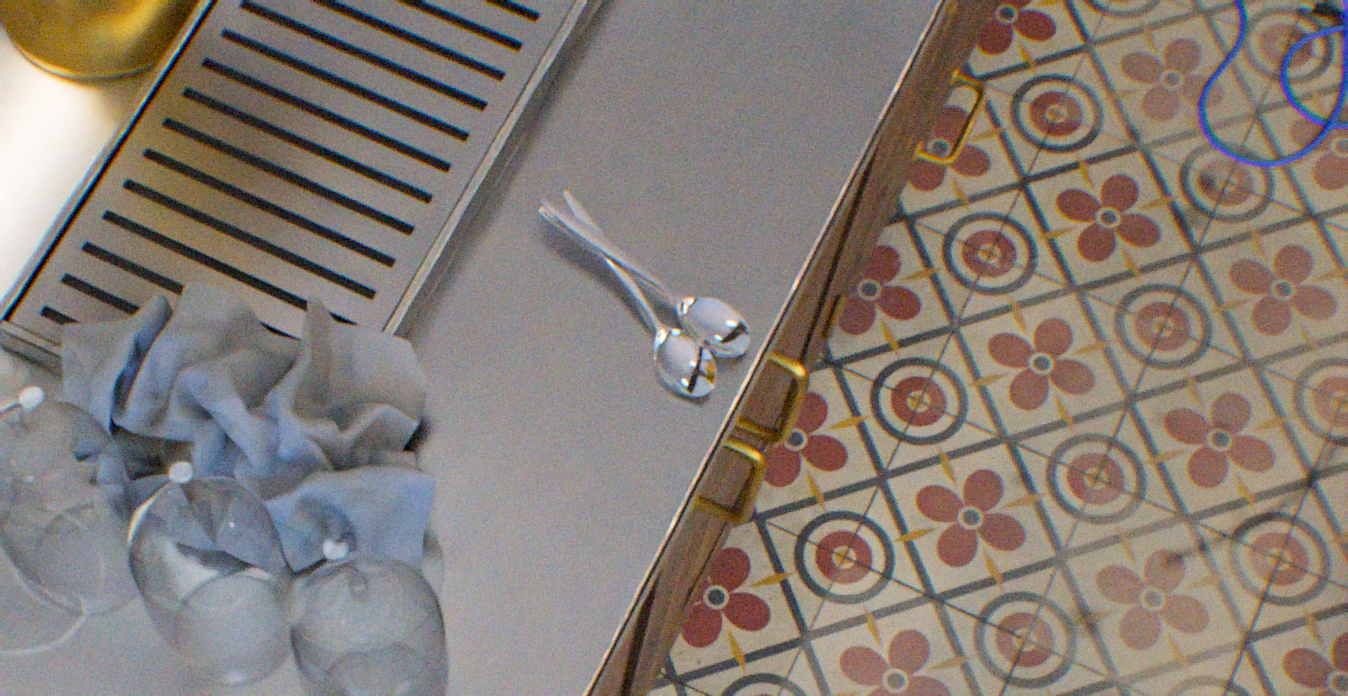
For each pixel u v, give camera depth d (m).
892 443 1.886
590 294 0.935
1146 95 2.010
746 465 1.557
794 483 1.875
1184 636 1.812
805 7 0.986
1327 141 1.986
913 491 1.869
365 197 0.931
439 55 0.960
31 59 0.987
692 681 1.810
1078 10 2.047
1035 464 1.874
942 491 1.868
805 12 0.985
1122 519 1.853
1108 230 1.958
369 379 0.892
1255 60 2.021
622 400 0.915
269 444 0.856
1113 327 1.921
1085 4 2.050
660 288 0.919
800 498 1.869
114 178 0.938
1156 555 1.840
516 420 0.913
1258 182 1.972
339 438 0.860
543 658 0.873
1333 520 1.847
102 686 0.875
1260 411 1.887
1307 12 2.039
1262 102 2.003
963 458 1.879
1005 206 1.971
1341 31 2.030
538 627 0.878
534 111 0.961
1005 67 2.026
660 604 1.307
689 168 0.957
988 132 2.000
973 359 1.914
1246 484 1.861
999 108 2.010
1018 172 1.983
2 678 0.877
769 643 1.821
